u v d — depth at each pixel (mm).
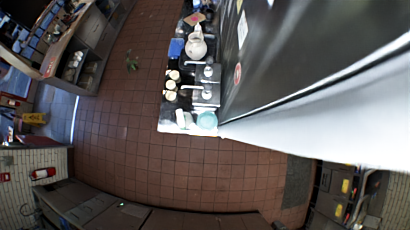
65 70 1218
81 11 956
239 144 1557
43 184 722
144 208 1235
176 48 743
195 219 1163
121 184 1422
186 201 1412
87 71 1542
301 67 94
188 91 728
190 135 1572
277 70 137
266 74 167
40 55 1569
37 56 1472
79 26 968
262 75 181
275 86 143
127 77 1716
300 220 1301
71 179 1267
